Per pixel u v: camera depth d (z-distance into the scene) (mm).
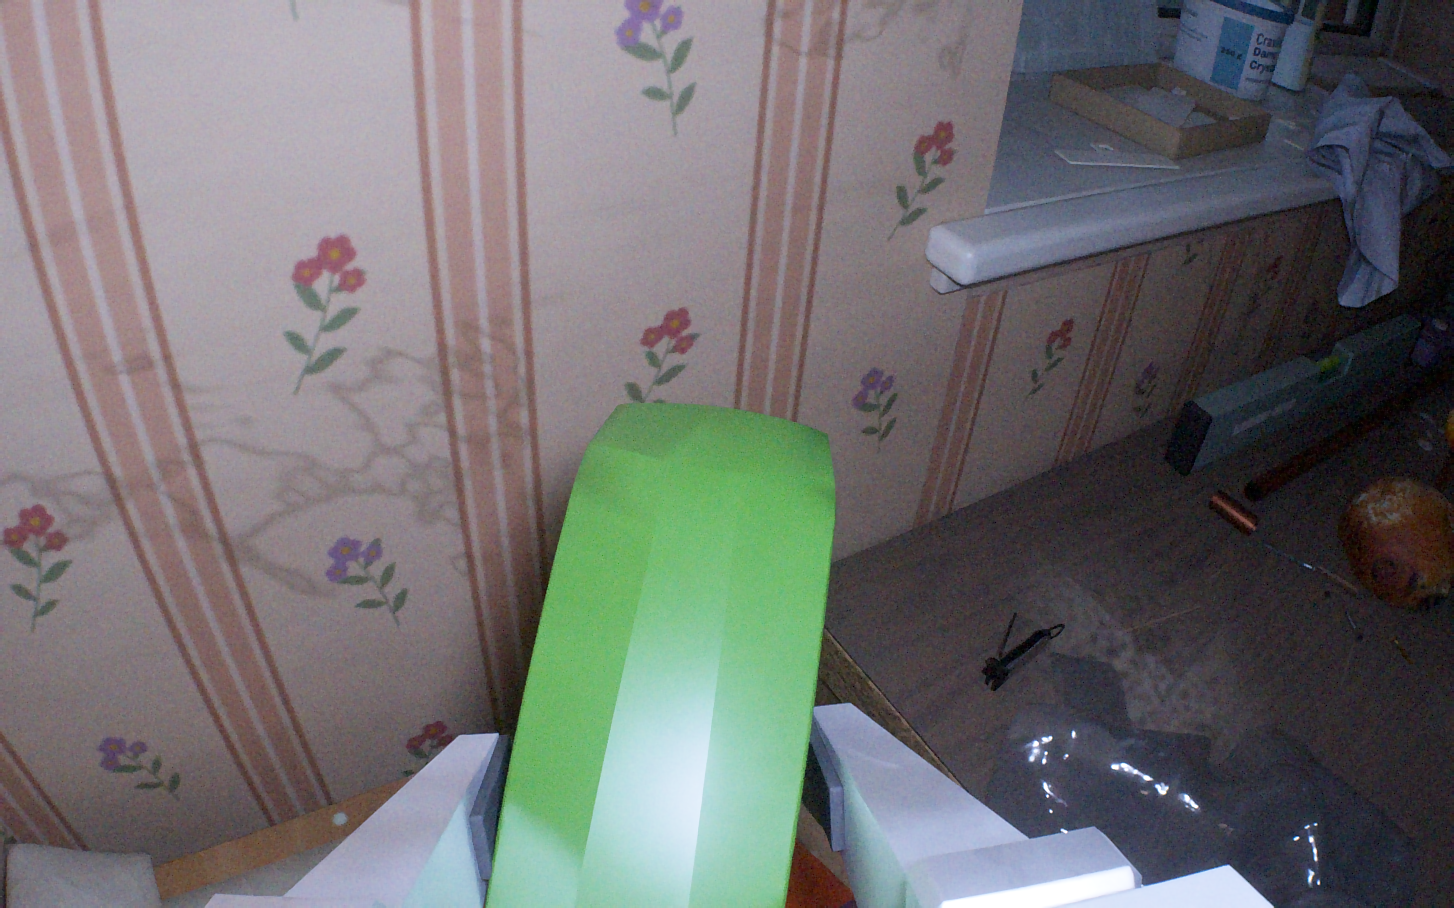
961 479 606
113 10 225
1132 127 577
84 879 349
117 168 255
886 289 468
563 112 328
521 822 138
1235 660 523
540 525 442
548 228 354
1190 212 515
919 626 536
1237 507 605
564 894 133
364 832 119
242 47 255
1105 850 89
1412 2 945
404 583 419
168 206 272
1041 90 642
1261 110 624
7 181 235
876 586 557
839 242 434
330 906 89
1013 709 495
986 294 512
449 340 361
